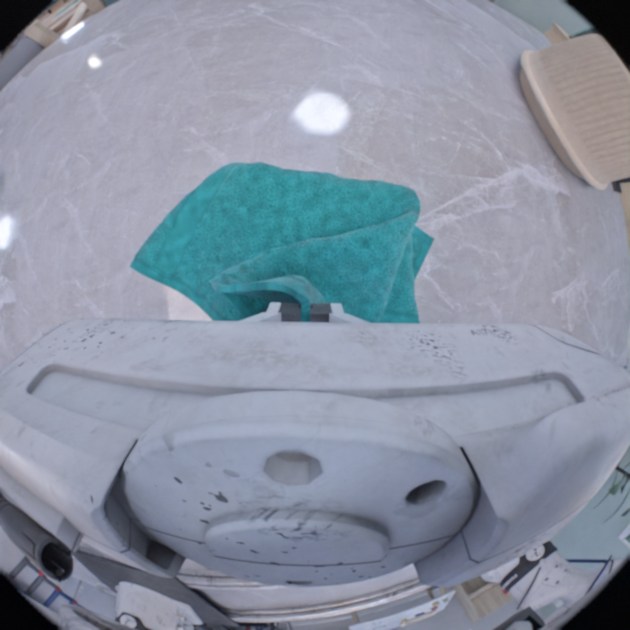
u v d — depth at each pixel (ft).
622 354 1.207
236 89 0.709
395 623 3.045
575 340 0.212
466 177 0.840
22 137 0.563
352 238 0.666
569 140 0.693
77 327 0.256
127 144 0.691
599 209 0.963
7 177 0.587
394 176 0.814
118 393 0.172
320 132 0.767
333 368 0.207
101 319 0.283
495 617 2.603
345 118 0.767
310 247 0.688
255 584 0.921
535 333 0.258
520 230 0.897
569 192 0.912
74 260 0.726
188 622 0.885
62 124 0.613
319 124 0.762
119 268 0.756
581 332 1.042
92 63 0.565
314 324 0.286
